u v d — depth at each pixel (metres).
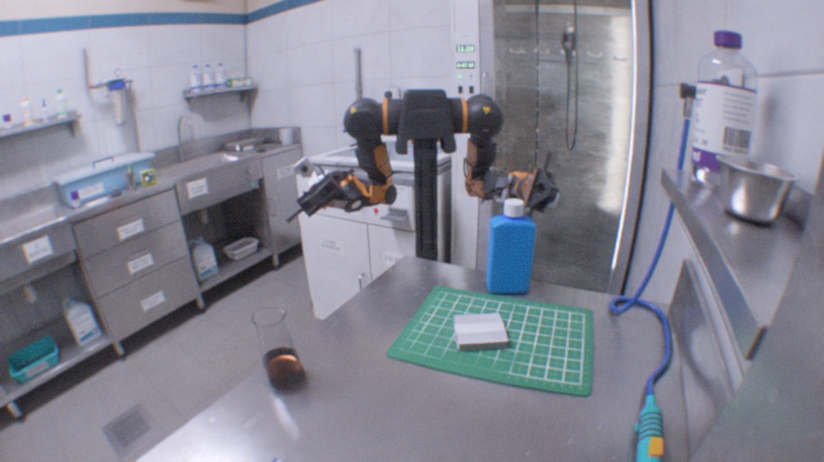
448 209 1.743
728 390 0.261
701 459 0.078
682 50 0.650
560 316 0.591
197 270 2.076
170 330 1.849
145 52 1.861
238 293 2.309
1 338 1.155
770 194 0.178
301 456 0.345
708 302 0.409
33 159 1.315
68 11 1.288
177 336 1.805
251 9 2.498
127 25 1.677
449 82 1.985
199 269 2.081
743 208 0.198
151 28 1.845
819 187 0.050
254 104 2.772
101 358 1.497
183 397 1.371
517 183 0.826
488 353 0.517
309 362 0.504
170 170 2.137
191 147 2.374
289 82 2.525
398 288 0.708
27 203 1.304
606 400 0.401
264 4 2.421
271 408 0.412
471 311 0.623
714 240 0.178
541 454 0.340
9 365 0.987
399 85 2.133
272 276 2.548
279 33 2.430
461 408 0.421
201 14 2.169
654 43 1.042
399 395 0.446
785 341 0.056
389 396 0.444
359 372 0.488
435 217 1.009
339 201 0.856
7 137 1.147
